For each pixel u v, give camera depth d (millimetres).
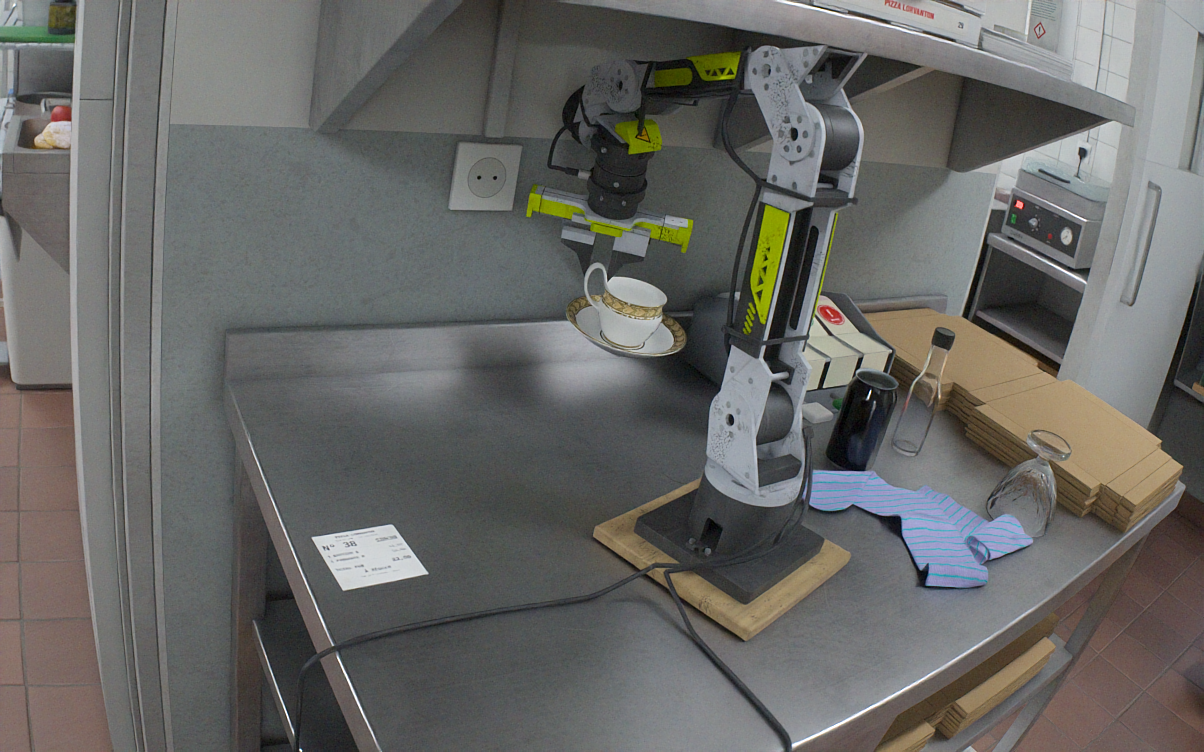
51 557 1967
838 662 683
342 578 756
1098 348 1869
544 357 1219
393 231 1098
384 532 827
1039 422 1068
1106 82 2897
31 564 1928
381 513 857
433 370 1163
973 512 918
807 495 744
